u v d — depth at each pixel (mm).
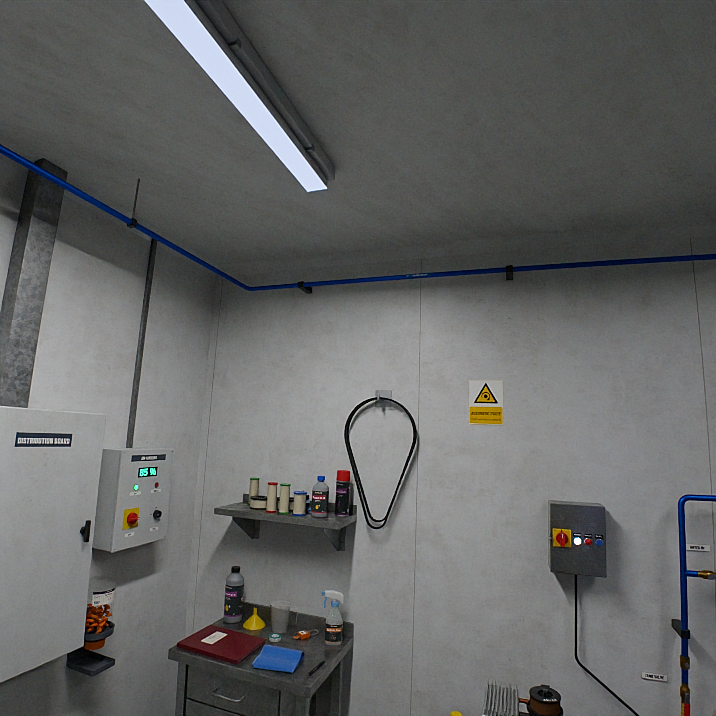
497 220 1876
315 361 2284
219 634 1891
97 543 1746
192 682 1730
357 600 2008
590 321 1886
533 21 946
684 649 1488
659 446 1721
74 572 1512
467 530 1907
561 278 1956
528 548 1815
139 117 1314
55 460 1464
